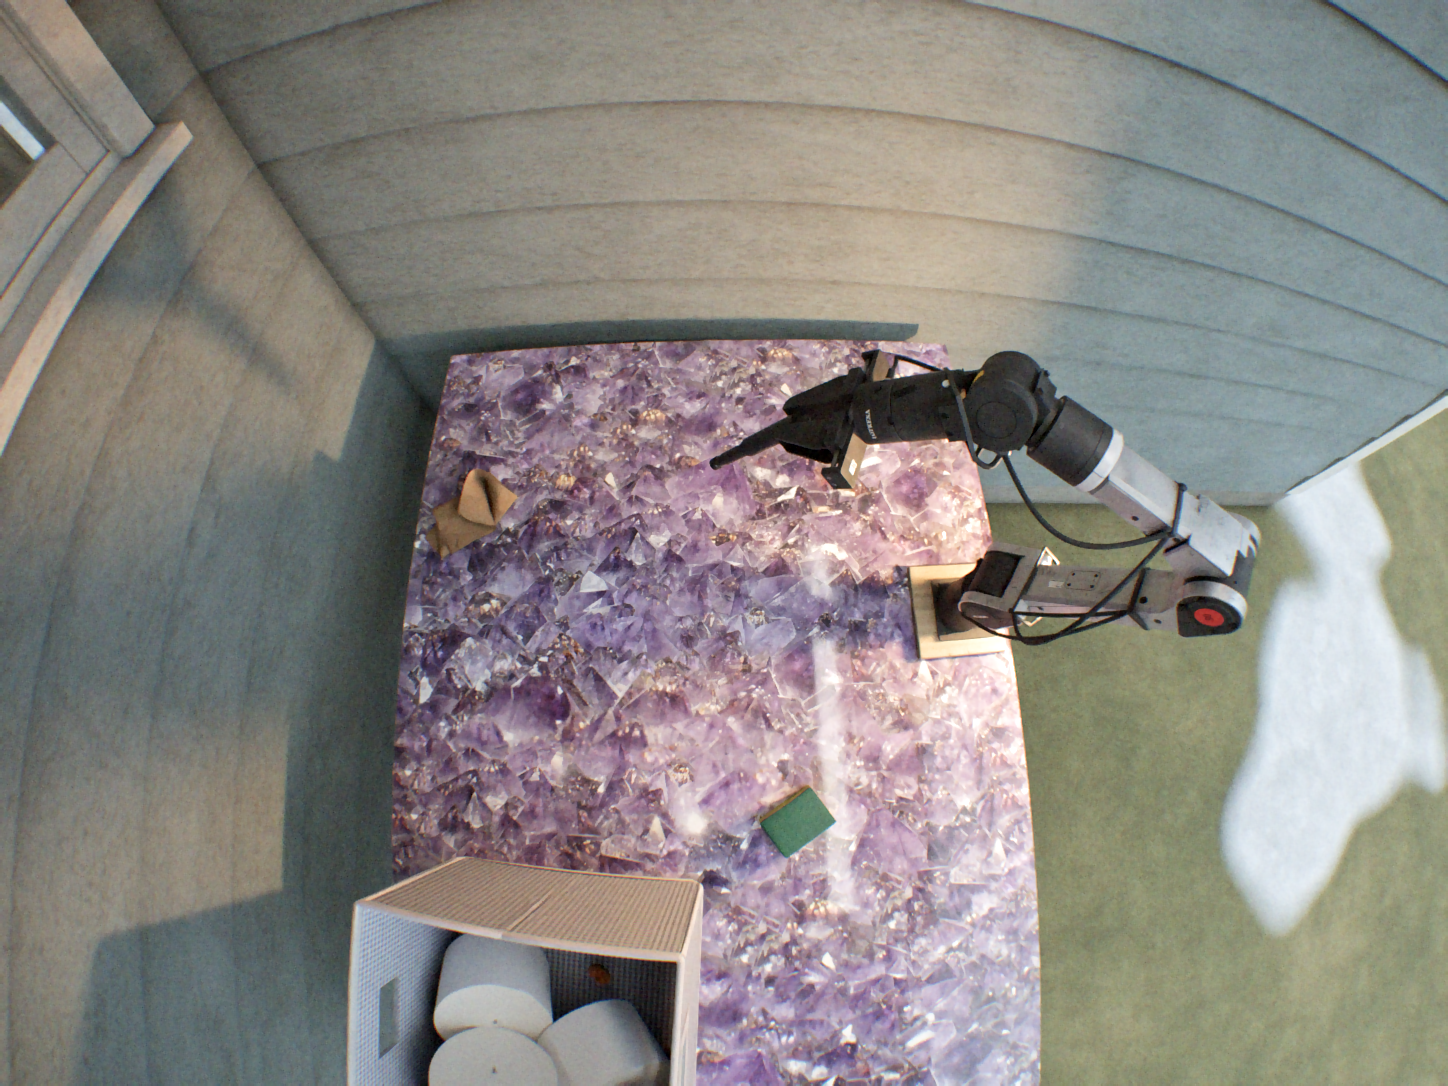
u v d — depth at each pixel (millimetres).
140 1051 295
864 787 702
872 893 651
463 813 661
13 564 294
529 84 556
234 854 546
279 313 691
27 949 231
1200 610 394
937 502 856
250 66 442
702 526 825
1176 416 1298
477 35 489
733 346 945
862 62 552
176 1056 339
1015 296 940
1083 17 456
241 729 610
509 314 954
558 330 1002
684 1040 419
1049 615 552
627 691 735
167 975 375
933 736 729
